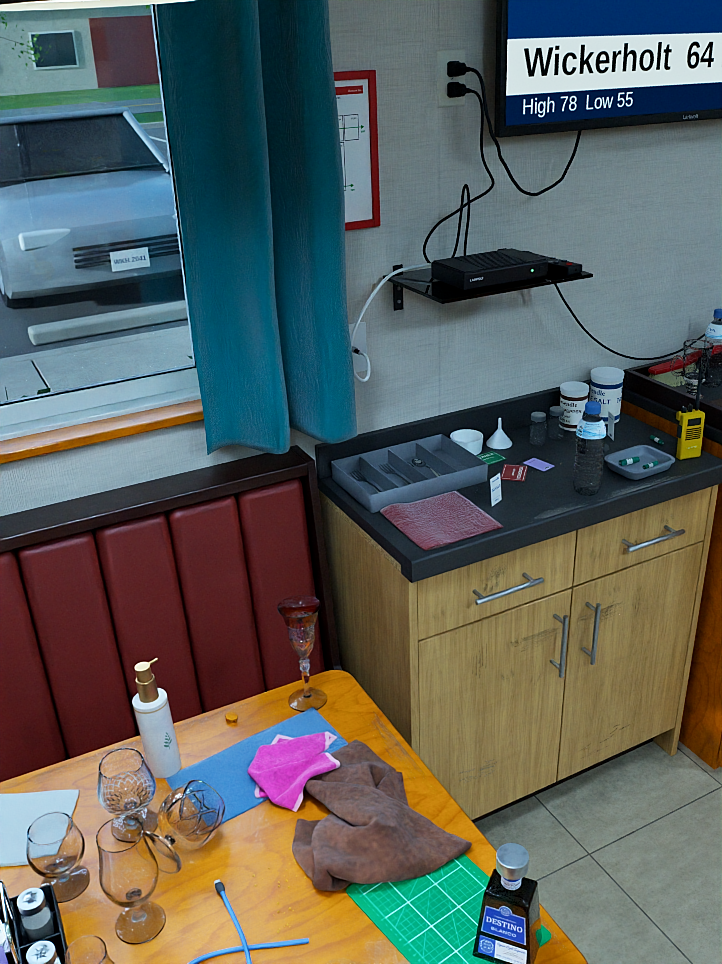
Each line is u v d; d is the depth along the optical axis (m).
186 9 1.566
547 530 1.929
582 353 2.385
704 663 2.427
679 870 2.195
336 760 1.482
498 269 1.859
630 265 2.346
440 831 1.358
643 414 2.414
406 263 2.041
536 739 2.227
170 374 1.974
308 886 1.306
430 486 2.015
